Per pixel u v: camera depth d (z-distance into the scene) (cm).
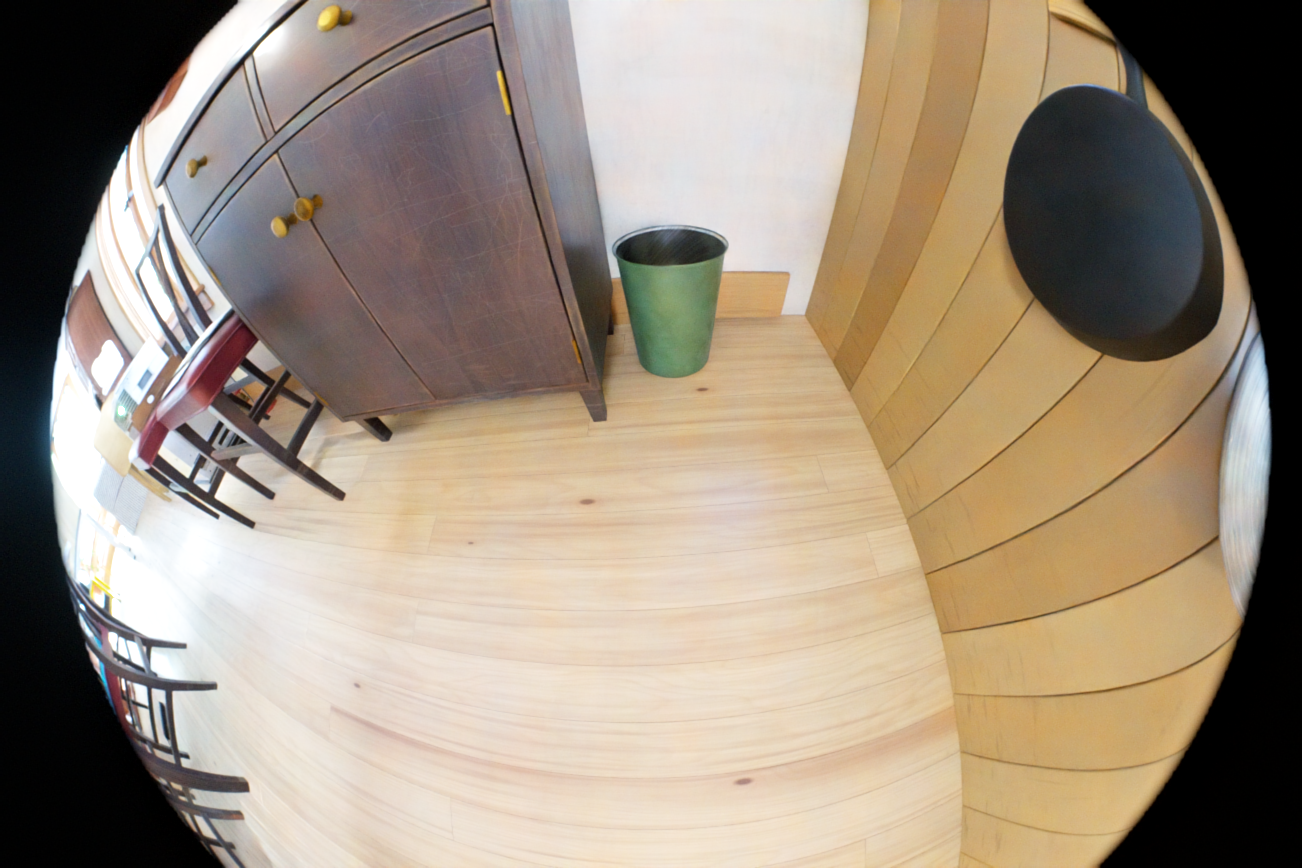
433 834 20.8
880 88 29.5
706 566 47.0
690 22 27.7
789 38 28.6
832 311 67.8
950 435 37.0
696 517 51.7
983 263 26.0
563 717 34.8
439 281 33.0
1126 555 10.2
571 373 49.3
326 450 65.4
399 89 14.0
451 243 29.3
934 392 39.7
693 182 54.3
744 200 57.5
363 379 44.6
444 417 68.4
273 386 57.6
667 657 39.6
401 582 45.7
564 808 26.7
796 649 39.3
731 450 58.8
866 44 25.8
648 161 50.4
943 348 36.5
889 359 50.0
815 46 29.0
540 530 51.6
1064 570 17.5
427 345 41.1
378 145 17.8
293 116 10.4
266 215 17.4
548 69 21.4
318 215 21.0
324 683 32.6
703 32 29.3
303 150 14.1
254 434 33.4
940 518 39.2
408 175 21.6
